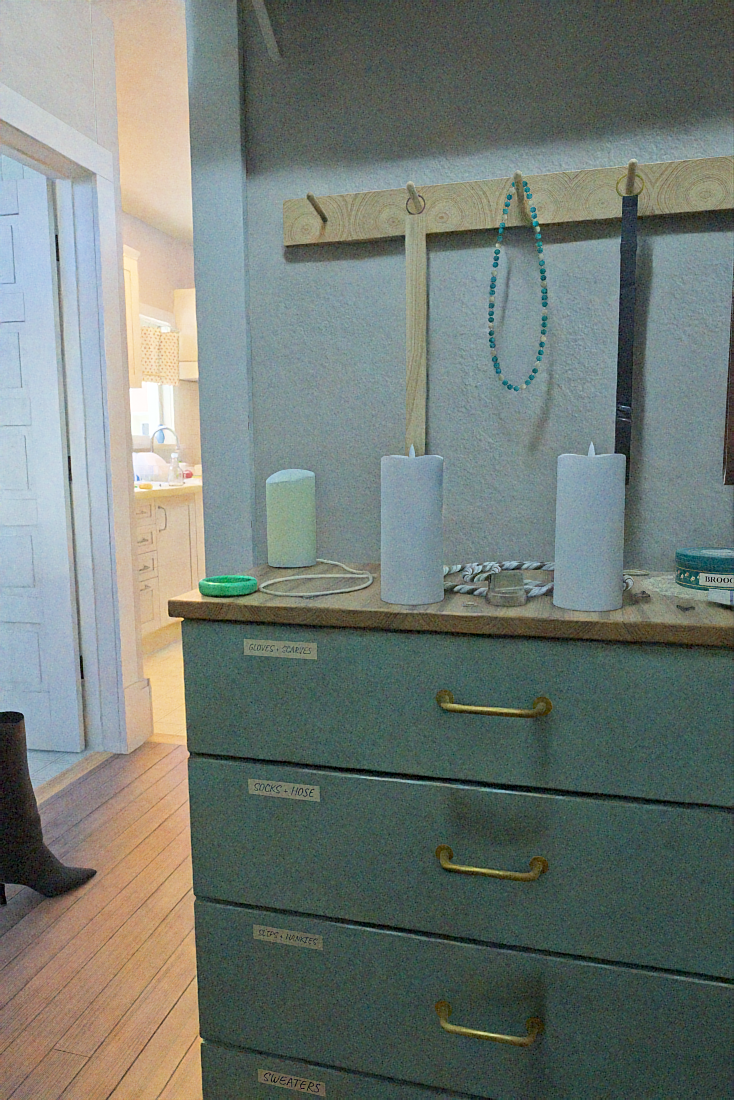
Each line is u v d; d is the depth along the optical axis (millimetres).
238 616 934
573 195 1082
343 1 1148
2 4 2135
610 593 859
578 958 887
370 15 1141
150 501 4032
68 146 2401
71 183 2560
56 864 1918
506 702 864
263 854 972
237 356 1244
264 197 1219
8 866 1838
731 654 794
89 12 2515
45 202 2557
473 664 868
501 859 889
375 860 932
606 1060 887
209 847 992
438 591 919
